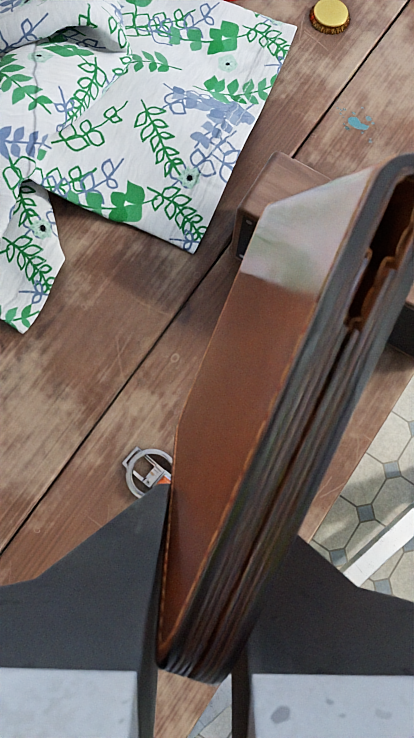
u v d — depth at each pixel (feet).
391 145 1.482
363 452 1.315
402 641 0.253
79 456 1.286
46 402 1.308
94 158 1.359
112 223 1.404
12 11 1.424
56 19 1.334
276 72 1.495
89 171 1.362
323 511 1.283
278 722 0.210
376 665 0.242
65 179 1.353
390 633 0.257
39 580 0.291
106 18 1.344
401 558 3.981
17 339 1.335
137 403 1.316
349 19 1.554
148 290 1.373
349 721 0.211
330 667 0.240
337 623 0.263
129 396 1.318
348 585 0.296
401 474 4.102
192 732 3.277
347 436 1.320
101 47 1.408
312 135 1.479
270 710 0.214
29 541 1.244
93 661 0.239
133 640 0.249
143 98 1.389
